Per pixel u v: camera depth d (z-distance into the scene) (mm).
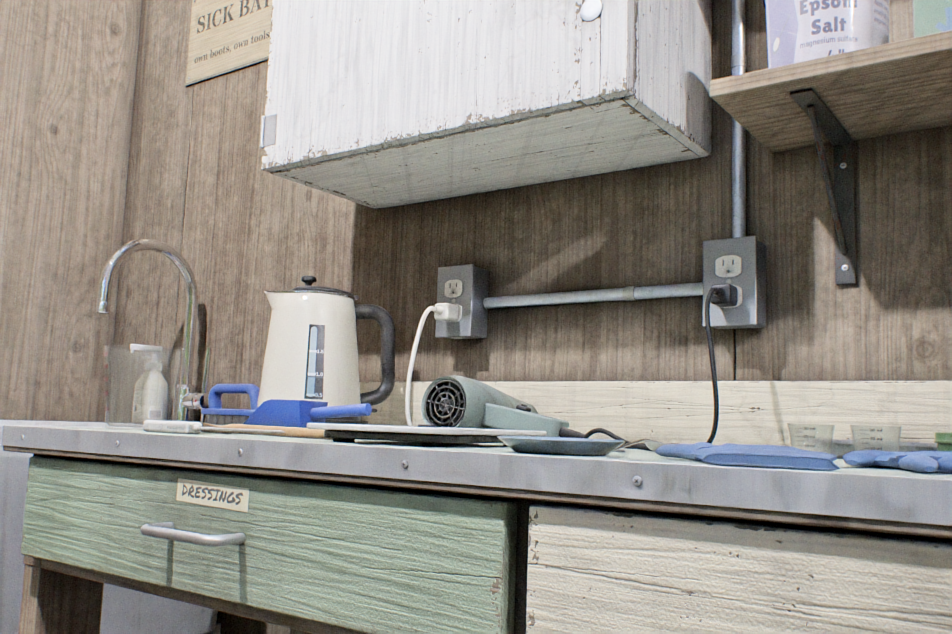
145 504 903
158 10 2039
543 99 1034
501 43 1081
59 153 1899
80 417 1914
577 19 1018
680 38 1104
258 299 1707
